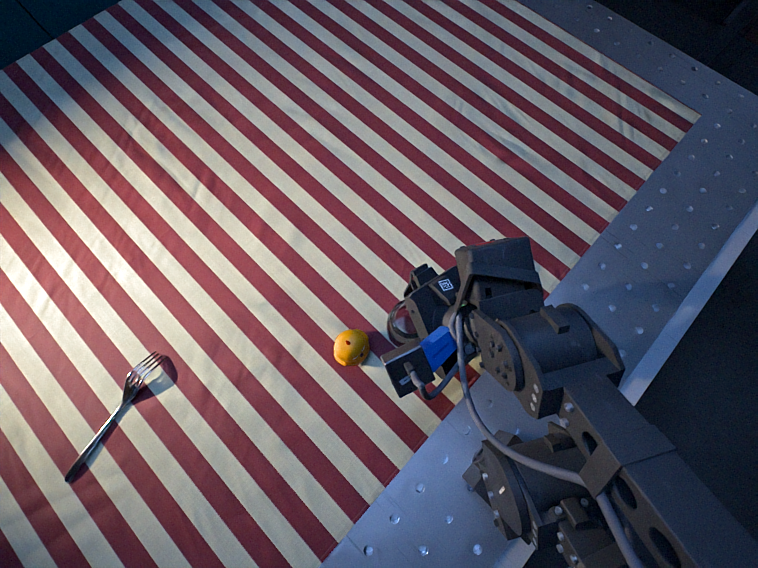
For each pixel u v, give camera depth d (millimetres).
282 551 452
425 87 692
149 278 564
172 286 561
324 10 756
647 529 181
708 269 582
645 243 592
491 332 283
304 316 547
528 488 314
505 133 659
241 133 654
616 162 641
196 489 473
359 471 481
